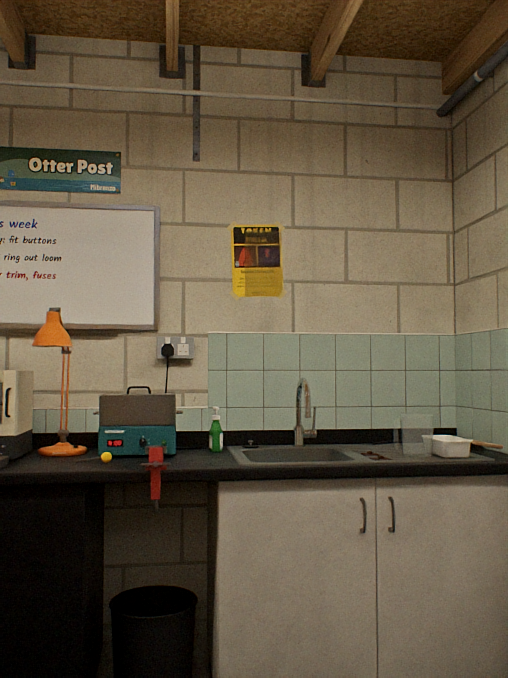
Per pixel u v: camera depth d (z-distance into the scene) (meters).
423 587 1.988
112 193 2.492
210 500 2.297
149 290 2.485
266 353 2.538
